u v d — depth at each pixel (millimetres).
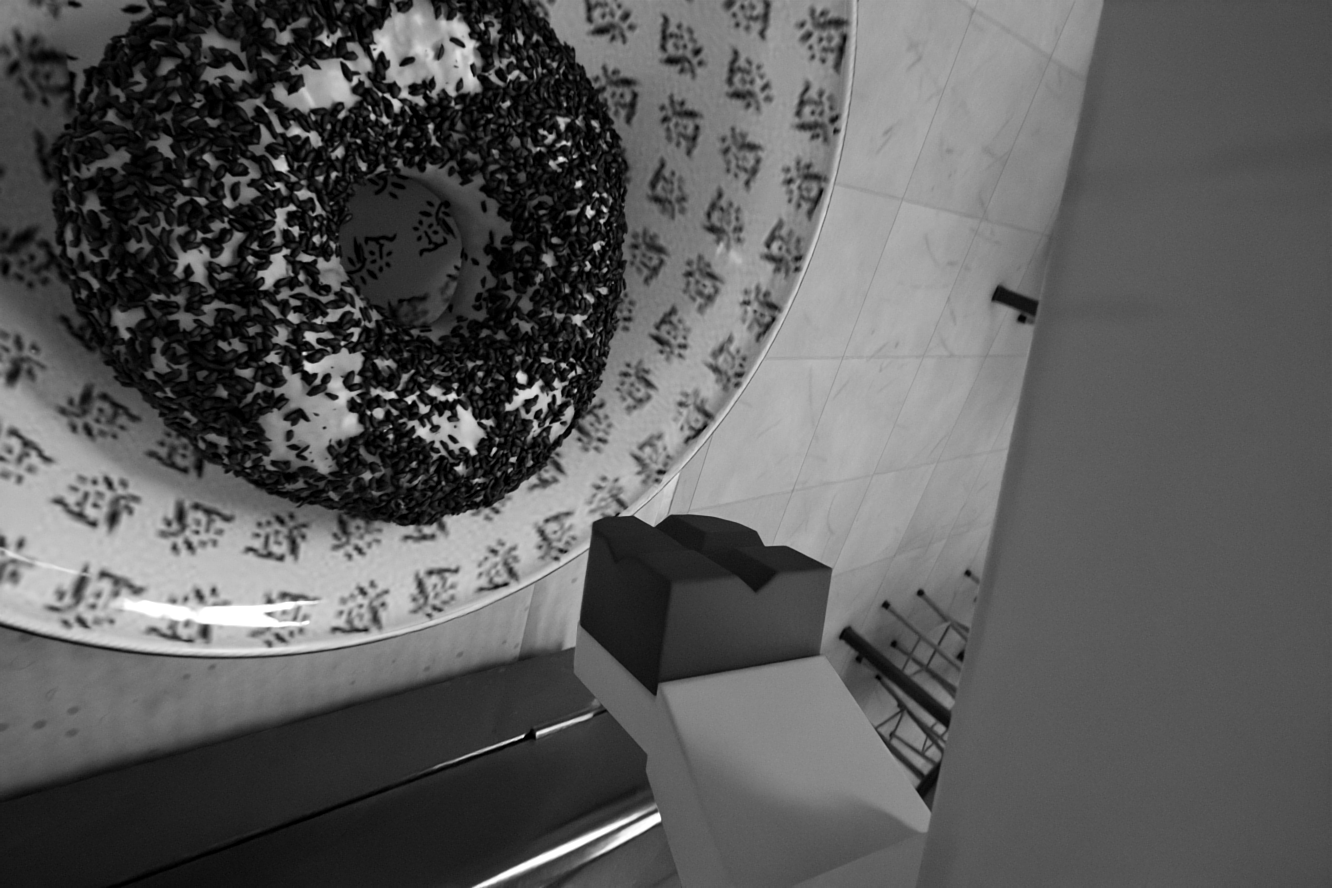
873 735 63
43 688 200
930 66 1592
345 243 186
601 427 210
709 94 192
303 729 244
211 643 146
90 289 125
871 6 1406
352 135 139
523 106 157
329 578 169
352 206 183
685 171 204
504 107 156
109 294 123
